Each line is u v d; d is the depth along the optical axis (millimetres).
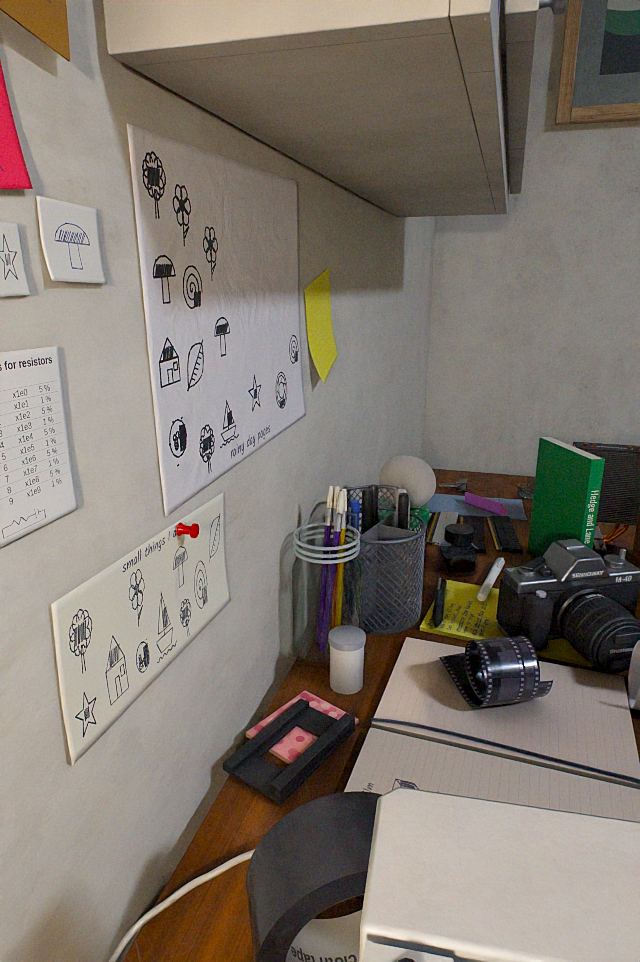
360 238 819
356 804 329
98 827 349
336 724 515
